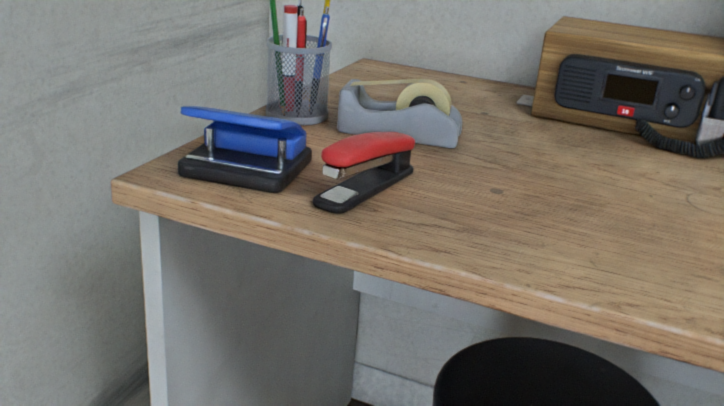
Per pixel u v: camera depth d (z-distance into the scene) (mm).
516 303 590
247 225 673
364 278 1381
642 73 915
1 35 795
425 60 1231
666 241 681
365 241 639
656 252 658
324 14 879
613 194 777
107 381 1115
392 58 1254
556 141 926
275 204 696
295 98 913
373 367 1514
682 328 546
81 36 905
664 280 612
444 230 670
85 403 1077
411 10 1210
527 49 1157
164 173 745
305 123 913
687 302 581
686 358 549
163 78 1075
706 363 544
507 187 775
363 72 1178
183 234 807
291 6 896
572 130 973
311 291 1203
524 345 1013
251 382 1064
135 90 1023
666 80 907
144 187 711
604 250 655
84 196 975
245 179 719
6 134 831
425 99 863
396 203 717
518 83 1182
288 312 1133
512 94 1118
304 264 1150
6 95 819
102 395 1111
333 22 1274
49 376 990
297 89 904
